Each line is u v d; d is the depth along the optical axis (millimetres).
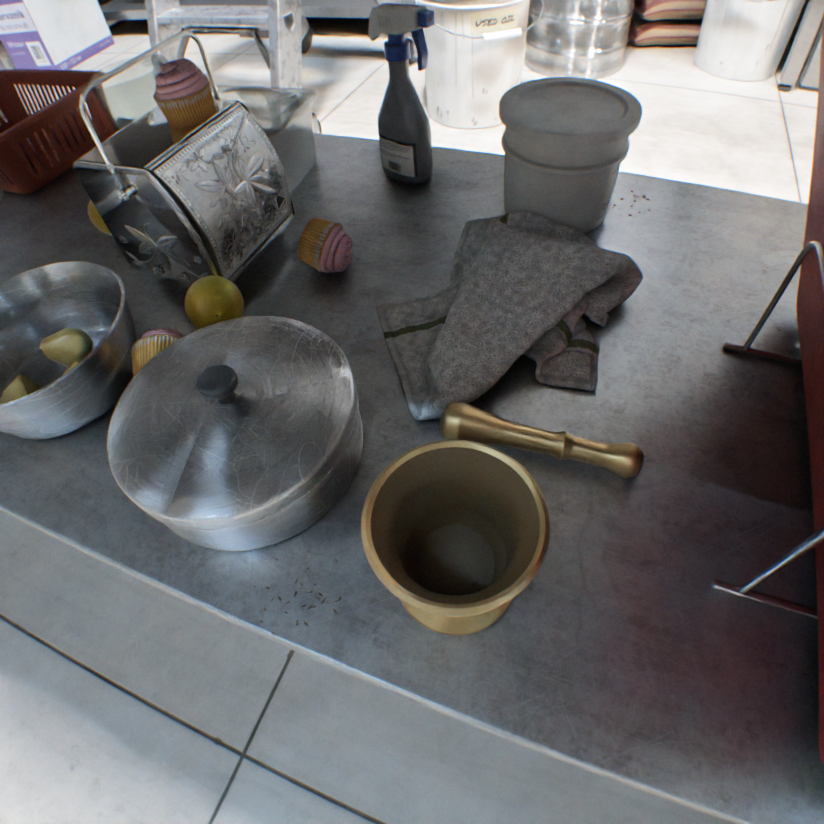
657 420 471
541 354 499
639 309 559
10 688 564
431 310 570
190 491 373
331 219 702
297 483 376
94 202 547
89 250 705
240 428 400
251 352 449
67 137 839
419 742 515
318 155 817
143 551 427
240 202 559
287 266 646
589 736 327
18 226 766
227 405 414
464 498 376
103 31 1988
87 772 510
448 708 344
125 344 505
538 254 536
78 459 488
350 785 495
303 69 1644
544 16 1370
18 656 586
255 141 571
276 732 528
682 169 1128
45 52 1806
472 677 354
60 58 1853
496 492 348
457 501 380
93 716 544
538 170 573
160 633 596
